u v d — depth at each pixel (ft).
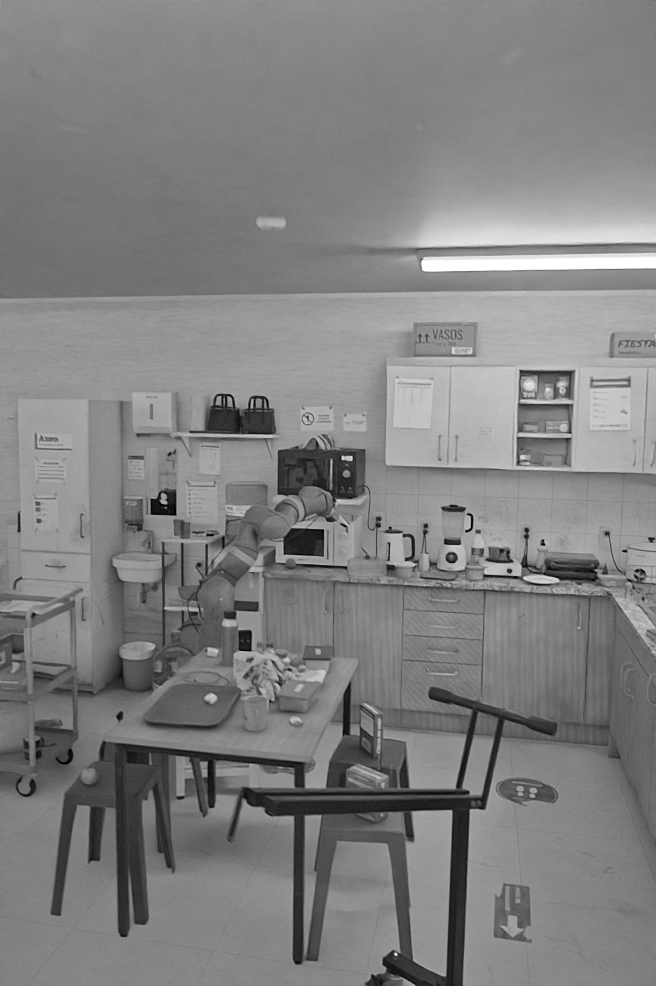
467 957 8.624
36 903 9.446
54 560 16.087
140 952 8.626
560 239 10.593
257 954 8.631
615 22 4.636
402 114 6.184
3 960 8.444
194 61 5.272
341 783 11.183
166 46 5.052
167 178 8.022
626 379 14.035
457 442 14.727
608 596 13.642
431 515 15.978
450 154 7.140
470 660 14.223
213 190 8.452
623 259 10.886
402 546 15.102
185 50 5.108
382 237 10.666
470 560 15.915
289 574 14.586
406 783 10.932
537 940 8.915
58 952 8.594
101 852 10.576
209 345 16.553
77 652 16.195
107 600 16.679
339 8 4.540
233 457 16.695
